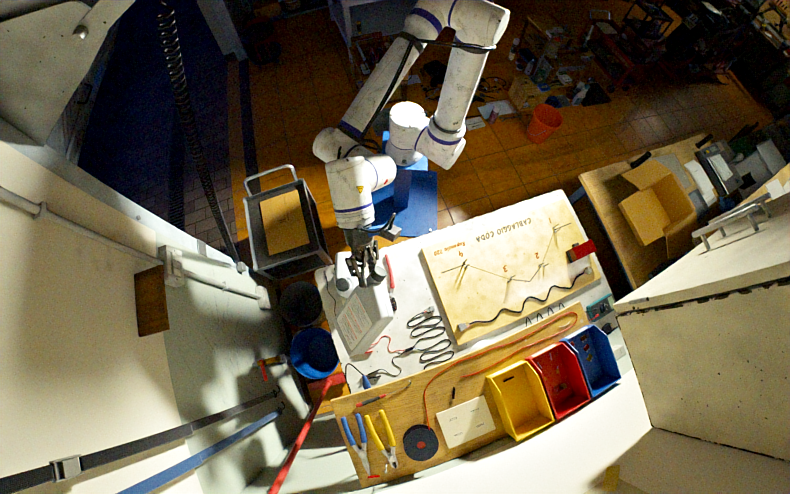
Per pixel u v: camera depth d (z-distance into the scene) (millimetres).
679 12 3885
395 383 677
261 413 1010
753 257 225
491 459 544
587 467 369
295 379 1537
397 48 764
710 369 257
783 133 1512
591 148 2356
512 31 2935
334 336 1050
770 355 176
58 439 257
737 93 3033
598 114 2517
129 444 369
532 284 1112
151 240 728
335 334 1052
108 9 263
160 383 570
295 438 1180
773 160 1081
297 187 1640
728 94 2975
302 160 2236
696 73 2734
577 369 624
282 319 1716
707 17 2184
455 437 626
